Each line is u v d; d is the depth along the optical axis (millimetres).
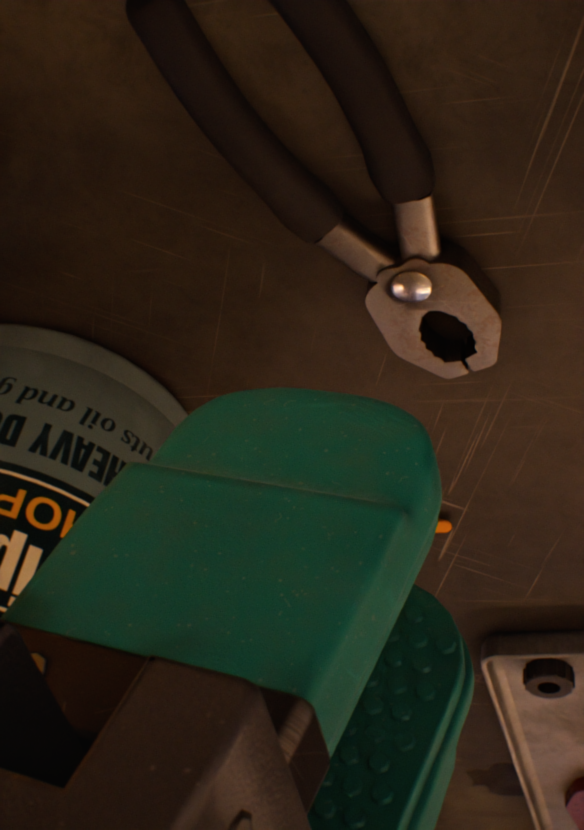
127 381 496
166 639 119
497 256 435
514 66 374
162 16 363
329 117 400
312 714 108
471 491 546
